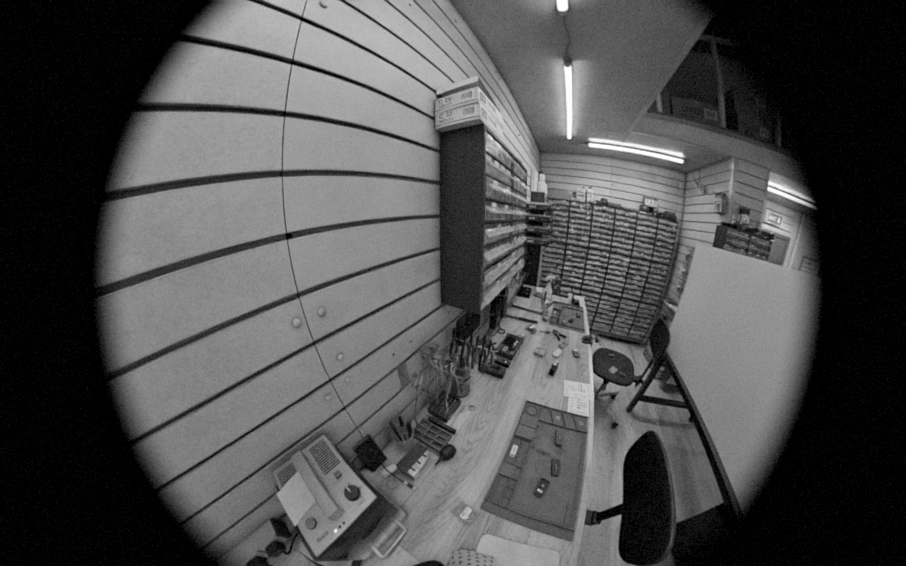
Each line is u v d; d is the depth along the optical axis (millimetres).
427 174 490
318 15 105
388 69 273
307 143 211
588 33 323
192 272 103
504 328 1264
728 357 322
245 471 129
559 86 758
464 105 392
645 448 333
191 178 80
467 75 519
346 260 340
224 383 138
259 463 159
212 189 109
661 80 359
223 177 121
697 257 658
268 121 143
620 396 1335
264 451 175
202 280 117
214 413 114
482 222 511
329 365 327
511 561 180
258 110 127
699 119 597
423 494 367
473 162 470
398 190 418
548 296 1644
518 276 1458
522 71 699
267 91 120
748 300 263
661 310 1718
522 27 392
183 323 92
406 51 284
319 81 177
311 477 178
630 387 1395
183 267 94
